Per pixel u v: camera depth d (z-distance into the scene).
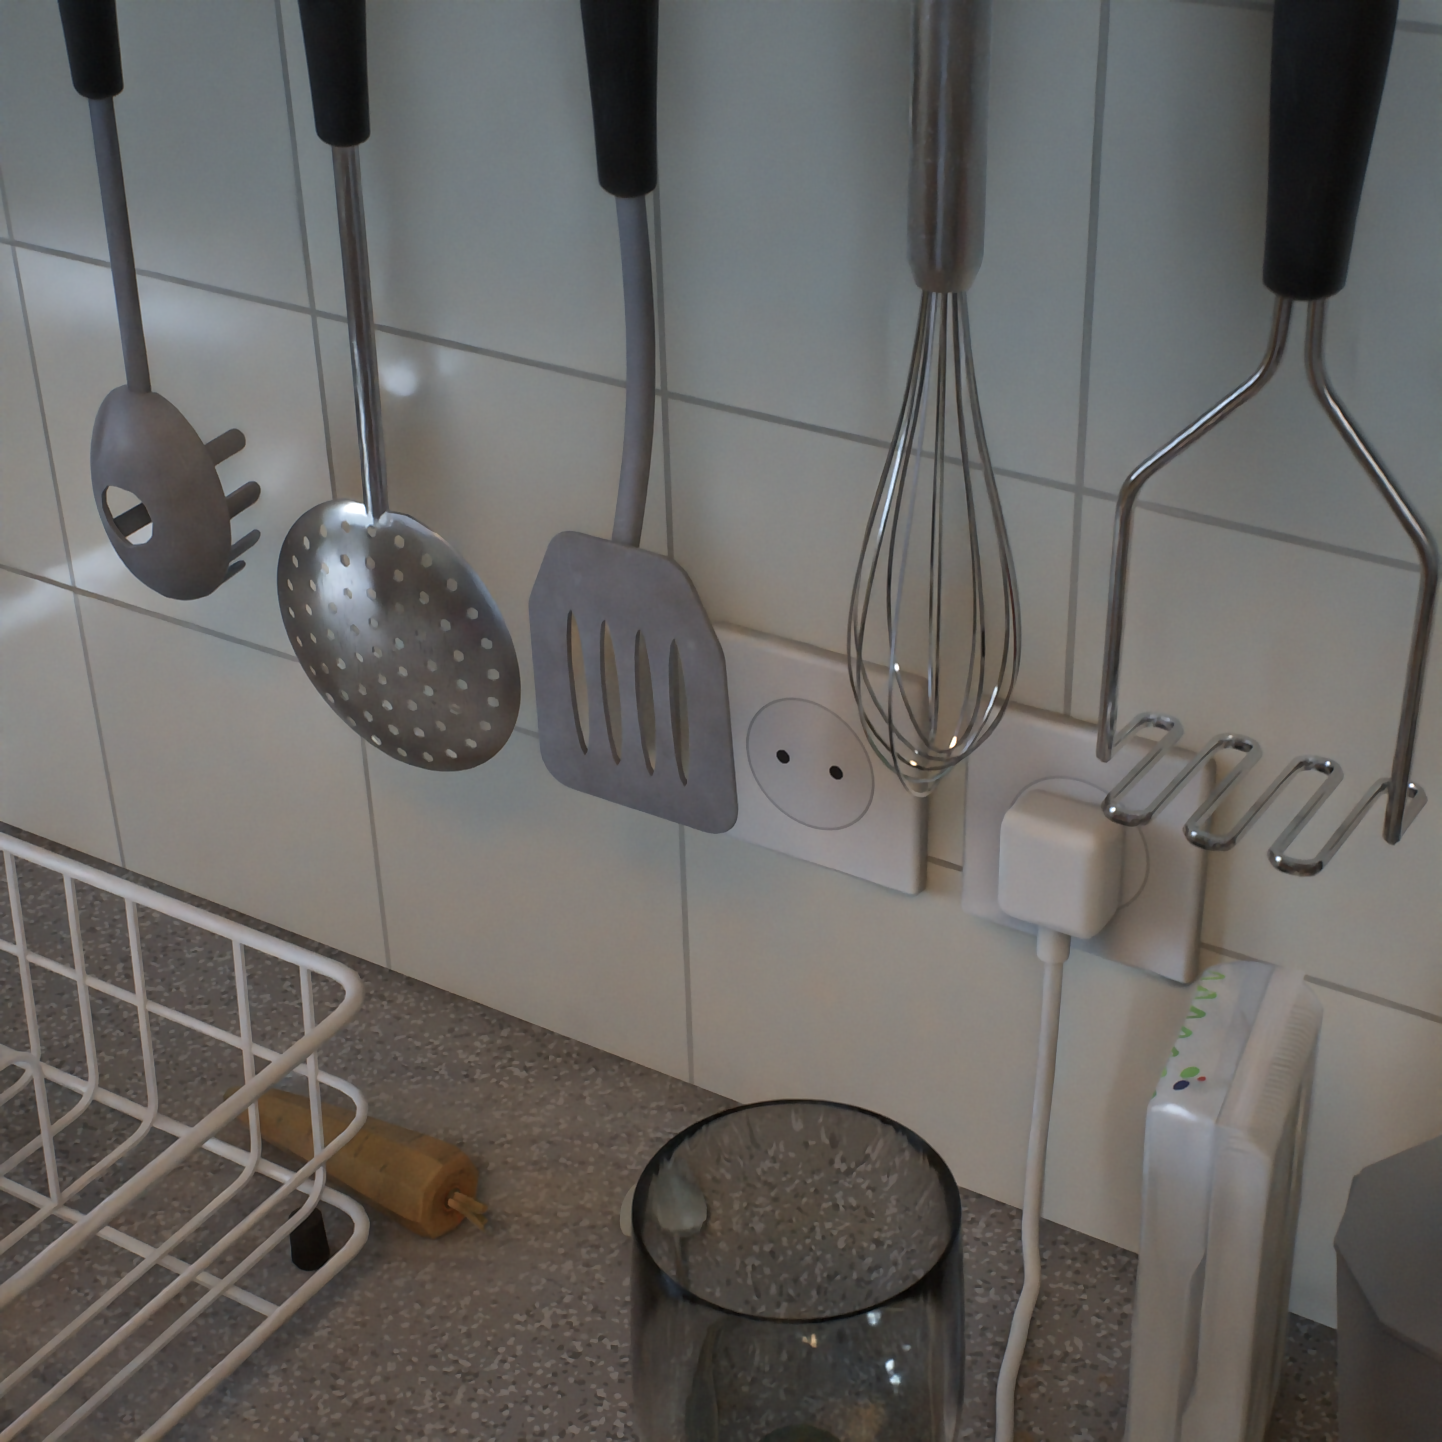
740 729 0.859
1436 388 0.677
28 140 0.927
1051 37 0.690
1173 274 0.703
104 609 1.030
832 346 0.776
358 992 0.818
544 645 0.803
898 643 0.816
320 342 0.894
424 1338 0.856
